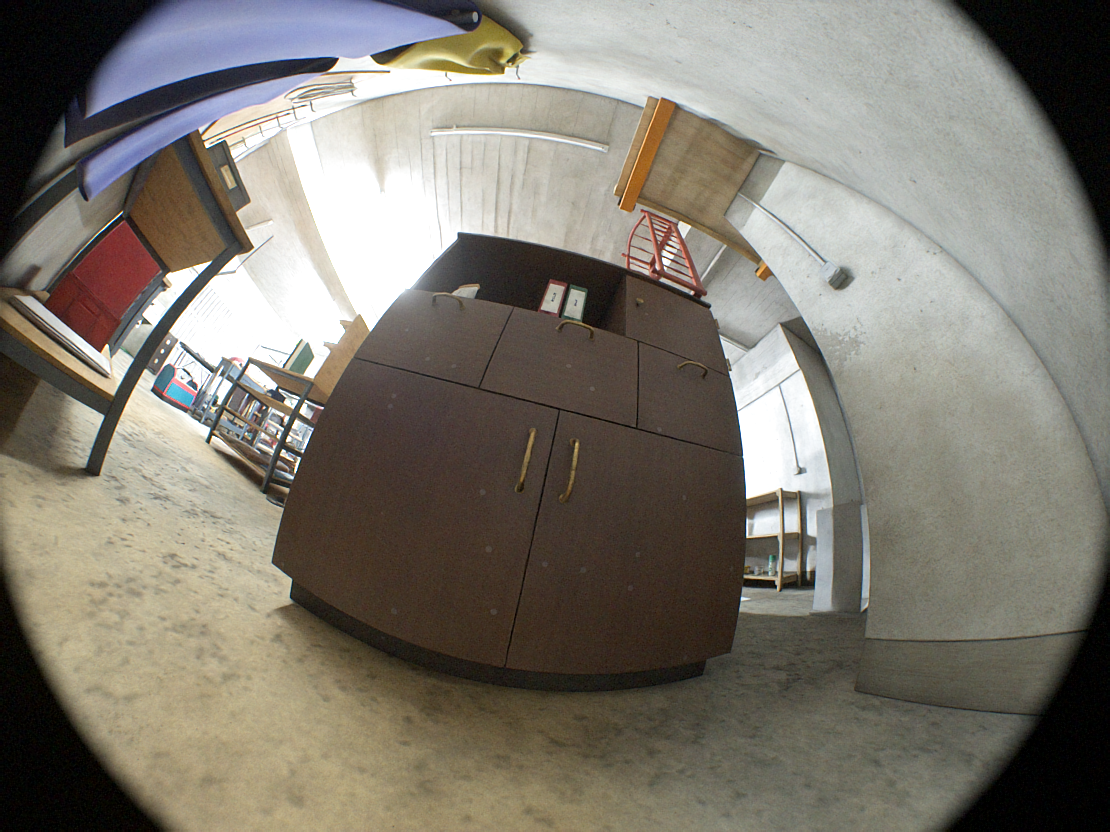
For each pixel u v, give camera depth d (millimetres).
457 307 671
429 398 537
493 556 423
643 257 2120
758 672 311
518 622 372
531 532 457
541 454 531
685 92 362
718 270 1974
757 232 796
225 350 2331
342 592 314
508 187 1682
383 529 398
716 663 425
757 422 2450
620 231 1931
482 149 1340
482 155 1393
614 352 696
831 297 450
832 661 202
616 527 488
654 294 884
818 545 752
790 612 700
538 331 679
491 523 451
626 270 924
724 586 452
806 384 1787
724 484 577
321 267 2175
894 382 252
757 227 790
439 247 2330
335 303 3253
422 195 1731
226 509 391
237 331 2540
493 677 341
